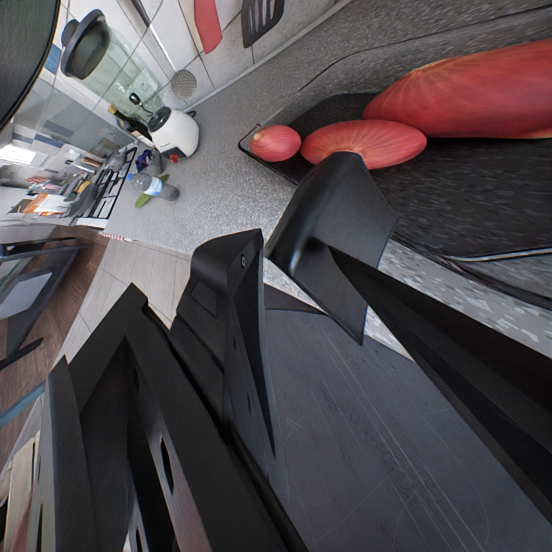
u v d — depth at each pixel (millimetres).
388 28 280
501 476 210
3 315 1872
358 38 299
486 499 210
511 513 207
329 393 249
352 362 246
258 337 64
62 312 1861
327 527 239
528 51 148
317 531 242
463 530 212
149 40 427
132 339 51
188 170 411
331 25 354
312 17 375
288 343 274
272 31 389
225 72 475
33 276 2053
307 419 254
